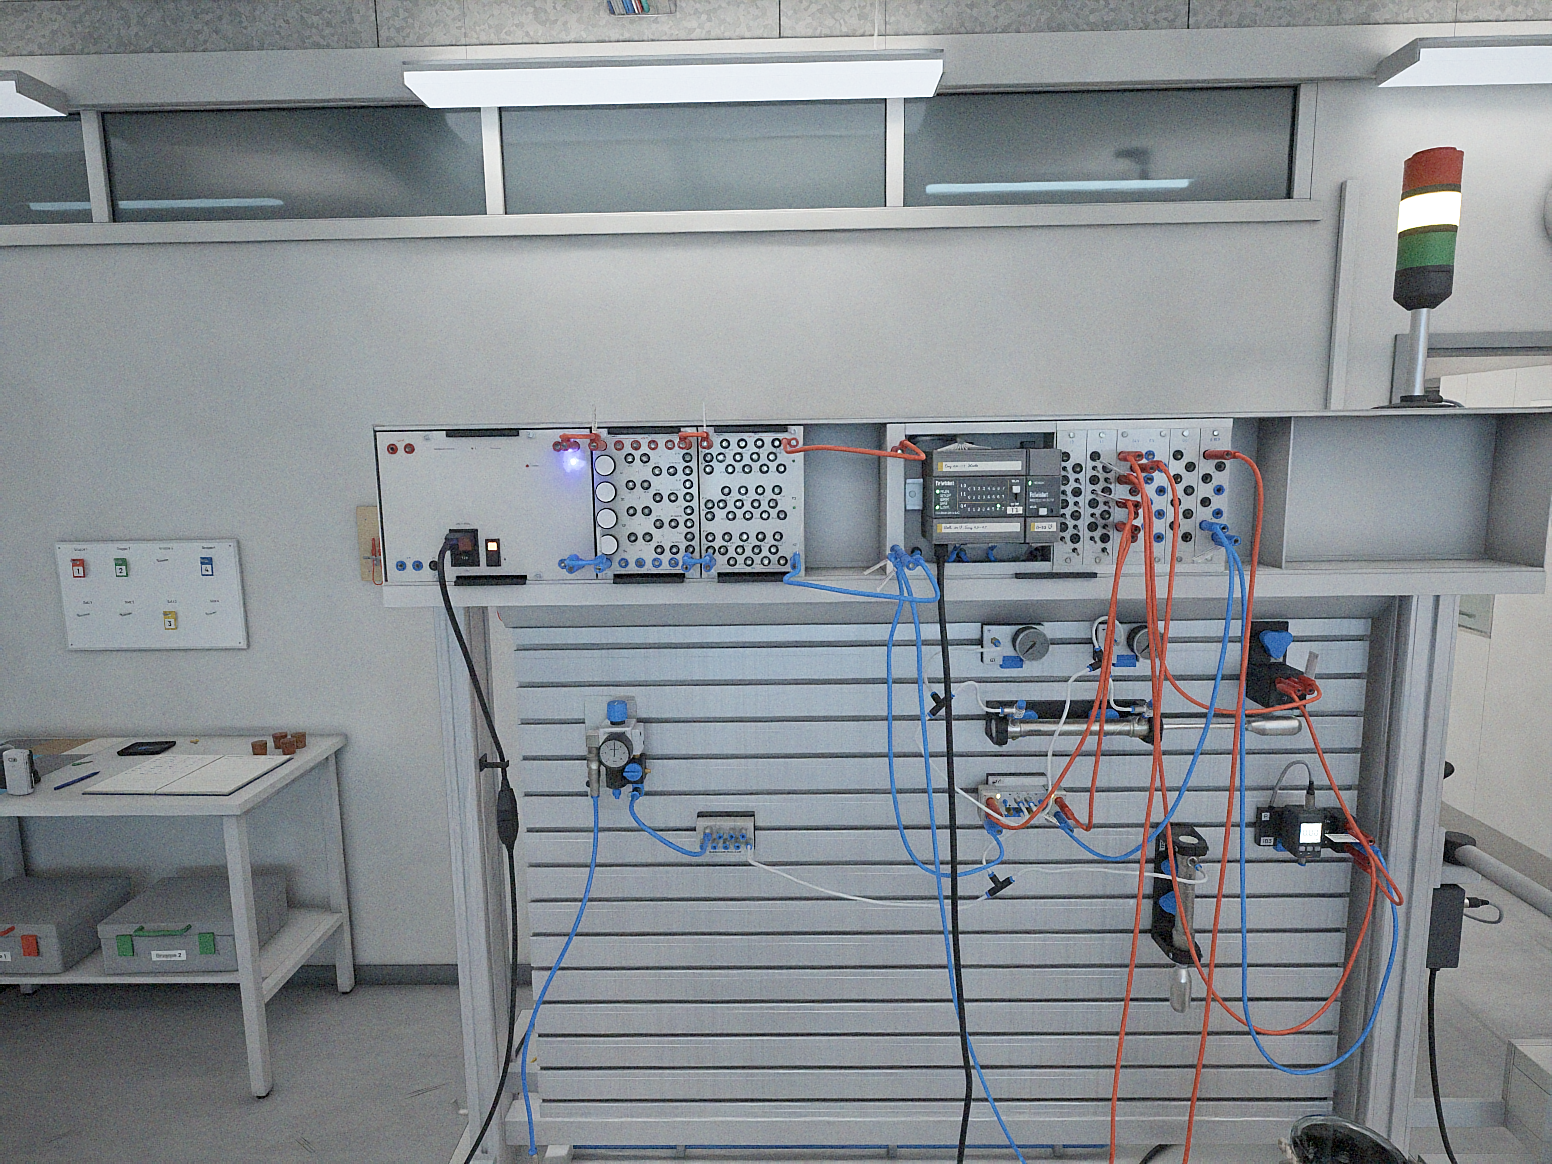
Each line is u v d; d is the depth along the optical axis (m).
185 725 3.024
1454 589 1.010
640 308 2.808
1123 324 2.792
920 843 1.201
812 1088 1.254
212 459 2.896
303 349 2.842
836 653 1.166
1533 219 2.729
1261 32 2.640
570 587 1.026
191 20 2.691
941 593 1.002
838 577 1.023
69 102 2.720
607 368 2.836
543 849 1.210
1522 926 3.398
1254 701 1.139
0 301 2.836
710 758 1.201
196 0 2.683
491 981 1.220
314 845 3.077
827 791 1.205
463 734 1.158
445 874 3.085
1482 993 2.992
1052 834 1.196
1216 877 1.201
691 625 1.167
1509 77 2.592
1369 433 1.077
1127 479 0.956
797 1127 1.258
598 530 0.980
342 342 2.837
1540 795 3.507
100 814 2.436
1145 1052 1.238
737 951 1.227
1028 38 2.652
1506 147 2.702
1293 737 1.172
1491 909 3.524
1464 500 1.086
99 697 3.015
